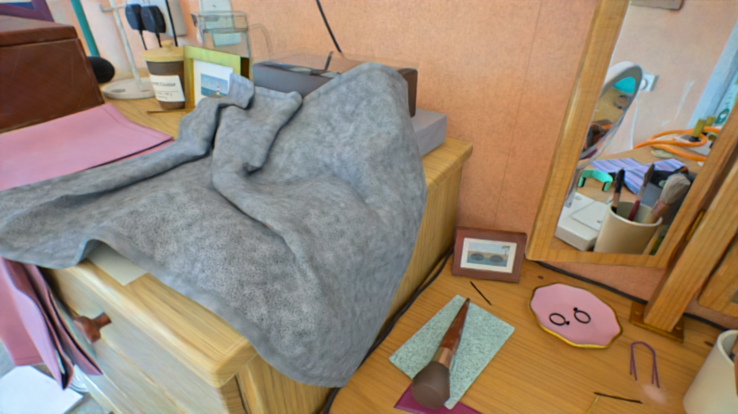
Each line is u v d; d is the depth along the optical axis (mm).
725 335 375
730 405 357
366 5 583
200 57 590
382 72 418
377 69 415
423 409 403
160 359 366
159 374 402
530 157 551
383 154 407
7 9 836
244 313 265
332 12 622
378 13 579
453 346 442
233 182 374
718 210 401
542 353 467
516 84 516
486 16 498
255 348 266
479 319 503
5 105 567
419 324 503
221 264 284
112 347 500
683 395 417
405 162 428
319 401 416
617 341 483
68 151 498
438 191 532
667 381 437
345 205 366
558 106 500
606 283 575
